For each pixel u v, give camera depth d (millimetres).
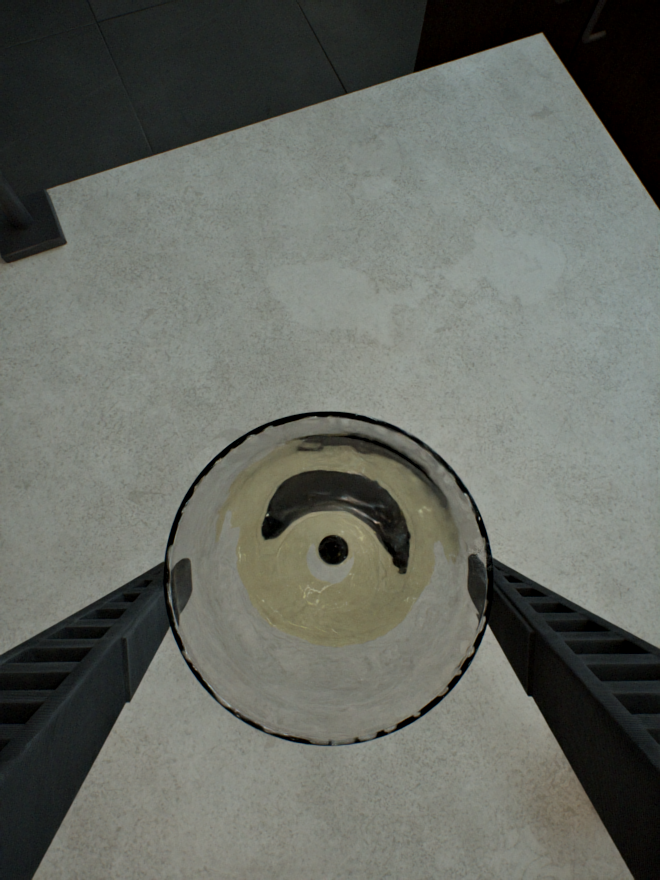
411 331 576
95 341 560
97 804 457
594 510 535
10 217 557
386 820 462
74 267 579
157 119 1745
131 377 551
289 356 563
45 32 1814
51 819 80
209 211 602
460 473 539
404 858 456
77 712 89
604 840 464
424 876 453
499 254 603
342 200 612
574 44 1089
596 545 527
